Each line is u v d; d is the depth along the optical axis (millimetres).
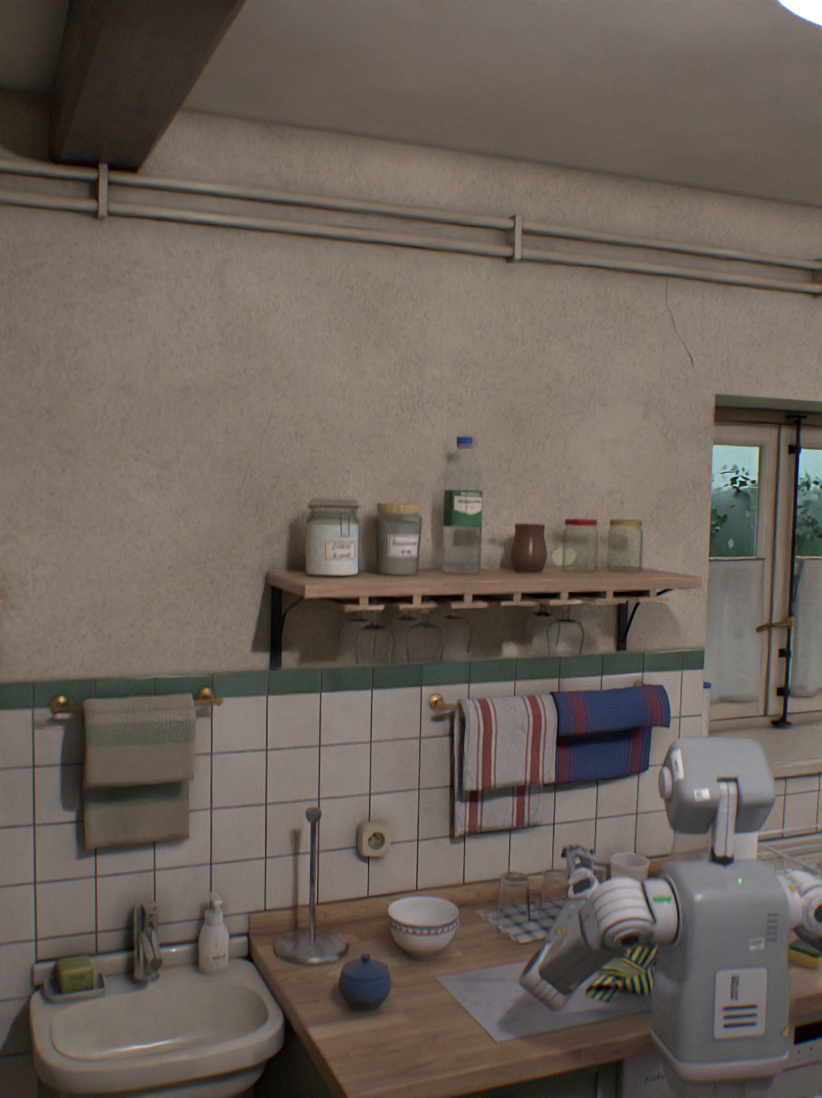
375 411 2205
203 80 1847
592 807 2469
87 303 1973
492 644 2348
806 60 1686
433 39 1652
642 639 2499
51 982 2003
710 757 1612
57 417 1968
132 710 1967
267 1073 2097
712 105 1910
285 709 2167
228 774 2132
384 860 2276
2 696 1957
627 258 2409
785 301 2590
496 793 2325
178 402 2050
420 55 1718
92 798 1995
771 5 1493
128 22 1295
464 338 2270
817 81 1774
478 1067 1696
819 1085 2021
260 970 2088
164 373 2036
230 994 2043
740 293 2536
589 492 2415
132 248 1996
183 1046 2009
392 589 1965
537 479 2361
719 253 2461
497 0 1508
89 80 1497
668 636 2527
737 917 1530
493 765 2256
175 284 2032
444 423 2266
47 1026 1859
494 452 2316
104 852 2048
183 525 2070
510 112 1981
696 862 1618
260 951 2099
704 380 2514
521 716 2276
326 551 2022
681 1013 1532
